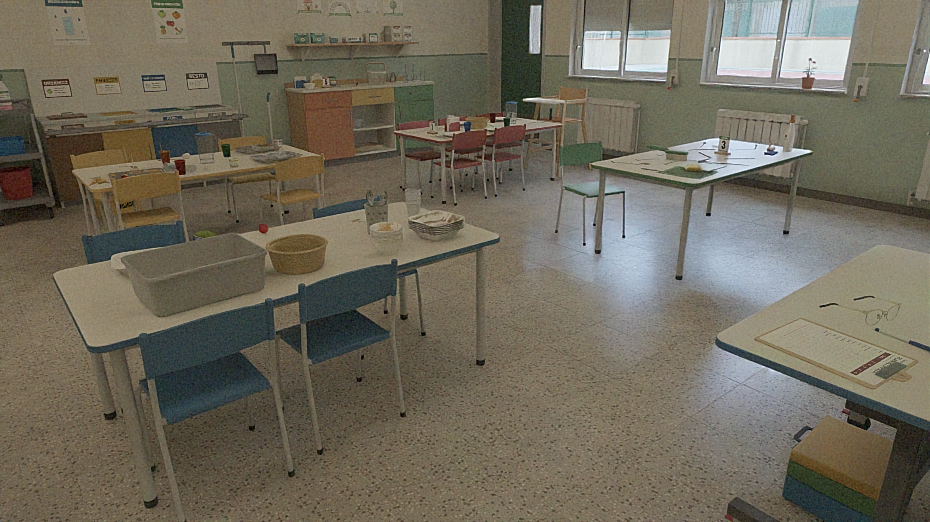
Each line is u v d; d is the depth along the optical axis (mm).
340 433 2417
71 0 5697
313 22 7188
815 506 1965
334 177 6767
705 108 6371
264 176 5237
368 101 7370
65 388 2747
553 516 1992
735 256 4274
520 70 8585
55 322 3385
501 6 8578
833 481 1896
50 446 2358
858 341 1593
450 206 5584
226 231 4933
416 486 2130
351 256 2460
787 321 1716
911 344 1579
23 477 2193
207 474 2198
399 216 2995
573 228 4921
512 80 8750
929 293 1889
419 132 5870
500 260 4243
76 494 2108
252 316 1942
